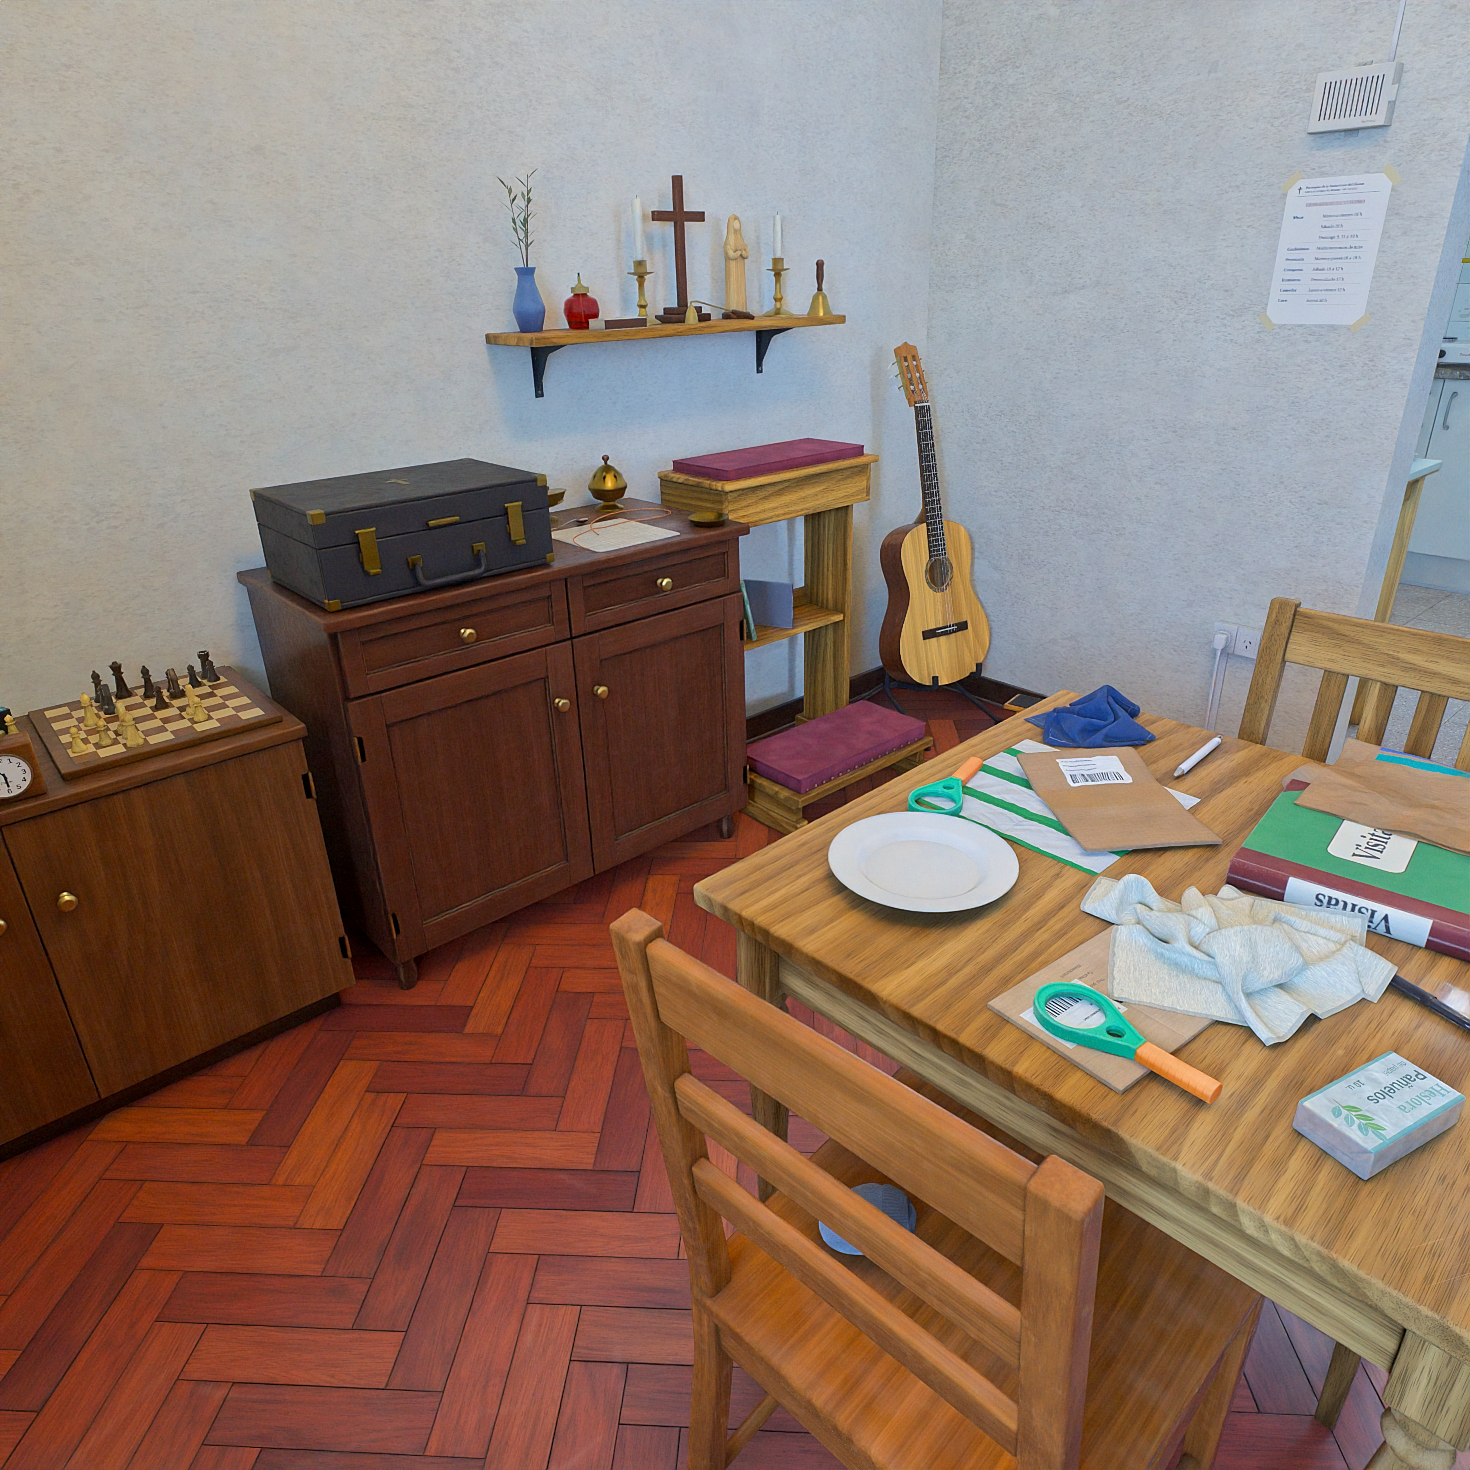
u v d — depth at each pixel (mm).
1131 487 2742
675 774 2324
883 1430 809
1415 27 2021
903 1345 698
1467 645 1231
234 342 1853
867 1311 715
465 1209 1556
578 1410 1276
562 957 2128
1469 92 1989
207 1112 1754
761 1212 788
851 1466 847
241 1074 1836
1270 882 965
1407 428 2275
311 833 1799
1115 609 2883
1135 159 2490
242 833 1716
